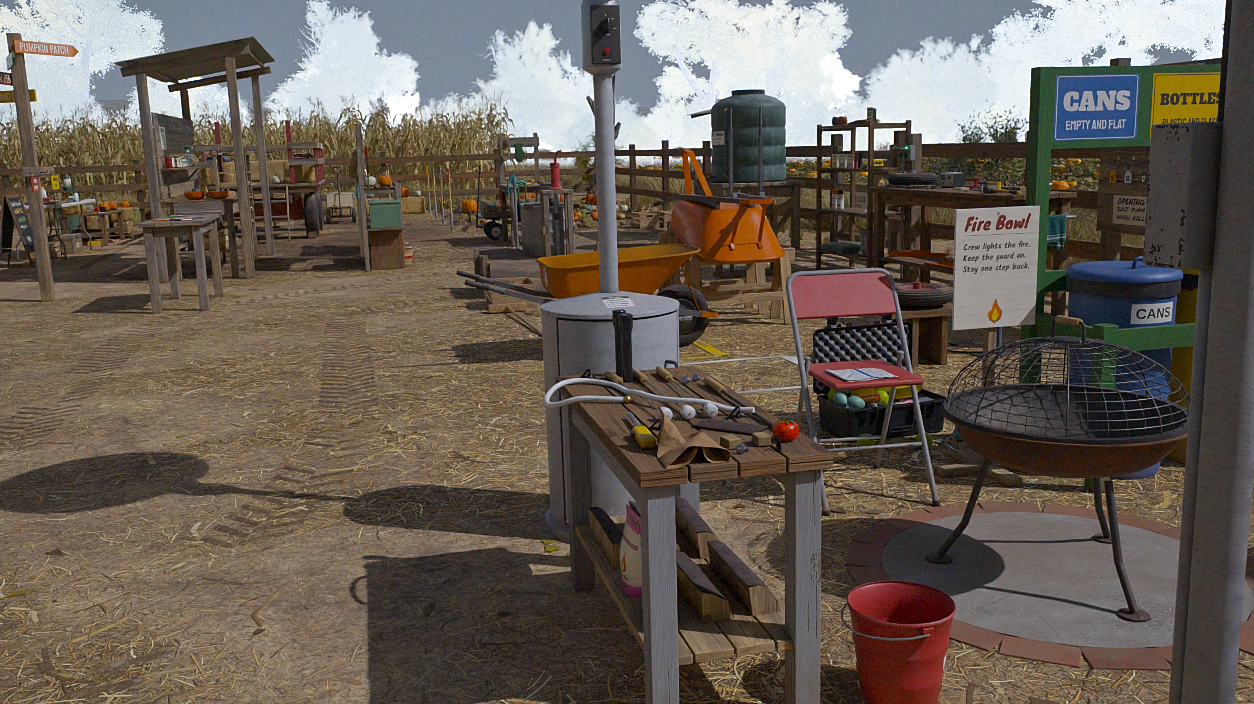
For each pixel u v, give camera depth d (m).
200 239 8.943
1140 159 6.611
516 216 13.803
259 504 3.938
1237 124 0.839
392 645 2.775
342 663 2.684
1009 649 2.642
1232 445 0.877
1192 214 0.875
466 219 18.884
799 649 2.296
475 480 4.148
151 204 11.032
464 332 7.565
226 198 11.568
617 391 2.826
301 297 9.720
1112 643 2.656
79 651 2.794
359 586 3.161
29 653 2.791
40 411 5.531
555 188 12.246
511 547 3.435
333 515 3.793
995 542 3.339
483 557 3.358
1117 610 2.838
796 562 2.258
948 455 4.287
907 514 3.613
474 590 3.107
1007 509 3.630
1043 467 2.830
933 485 3.716
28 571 3.356
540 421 5.019
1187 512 0.937
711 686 2.515
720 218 7.366
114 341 7.632
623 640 2.763
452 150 32.789
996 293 3.922
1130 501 3.689
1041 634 2.716
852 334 4.762
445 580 3.176
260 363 6.648
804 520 2.245
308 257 13.576
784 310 7.477
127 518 3.827
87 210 16.882
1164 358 3.846
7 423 5.295
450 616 2.938
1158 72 4.046
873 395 4.524
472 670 2.628
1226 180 0.852
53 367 6.722
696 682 2.536
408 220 20.529
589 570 3.077
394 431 4.905
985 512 3.613
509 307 8.363
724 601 2.402
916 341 5.929
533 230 12.615
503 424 4.985
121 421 5.265
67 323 8.564
